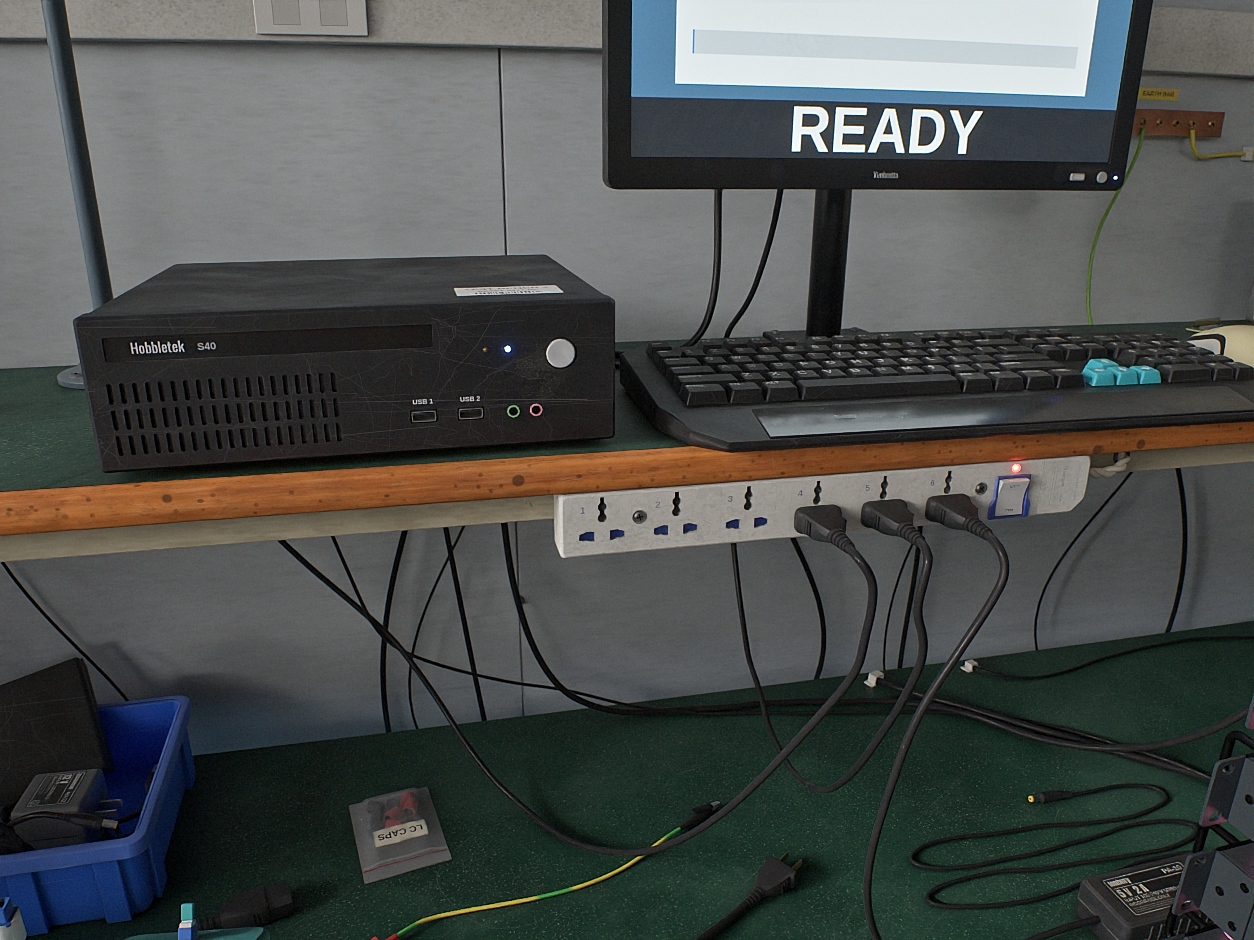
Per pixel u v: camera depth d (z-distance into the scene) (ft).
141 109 2.400
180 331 1.535
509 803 2.674
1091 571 3.657
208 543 1.691
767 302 2.974
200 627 2.904
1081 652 3.494
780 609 3.377
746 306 2.699
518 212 2.707
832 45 2.210
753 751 2.915
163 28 2.301
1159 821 2.591
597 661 3.274
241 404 1.598
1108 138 2.453
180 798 2.627
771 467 1.812
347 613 3.001
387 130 2.554
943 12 2.243
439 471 1.666
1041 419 1.884
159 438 1.583
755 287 2.647
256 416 1.611
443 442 1.708
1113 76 2.398
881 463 1.865
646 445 1.807
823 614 3.369
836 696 1.838
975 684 3.284
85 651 2.845
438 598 3.056
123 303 1.646
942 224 3.021
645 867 2.439
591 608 3.198
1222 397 2.024
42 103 2.344
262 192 2.533
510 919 2.268
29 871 2.110
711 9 2.121
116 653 2.869
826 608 3.422
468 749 2.705
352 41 2.412
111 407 1.547
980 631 3.627
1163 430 2.001
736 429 1.789
